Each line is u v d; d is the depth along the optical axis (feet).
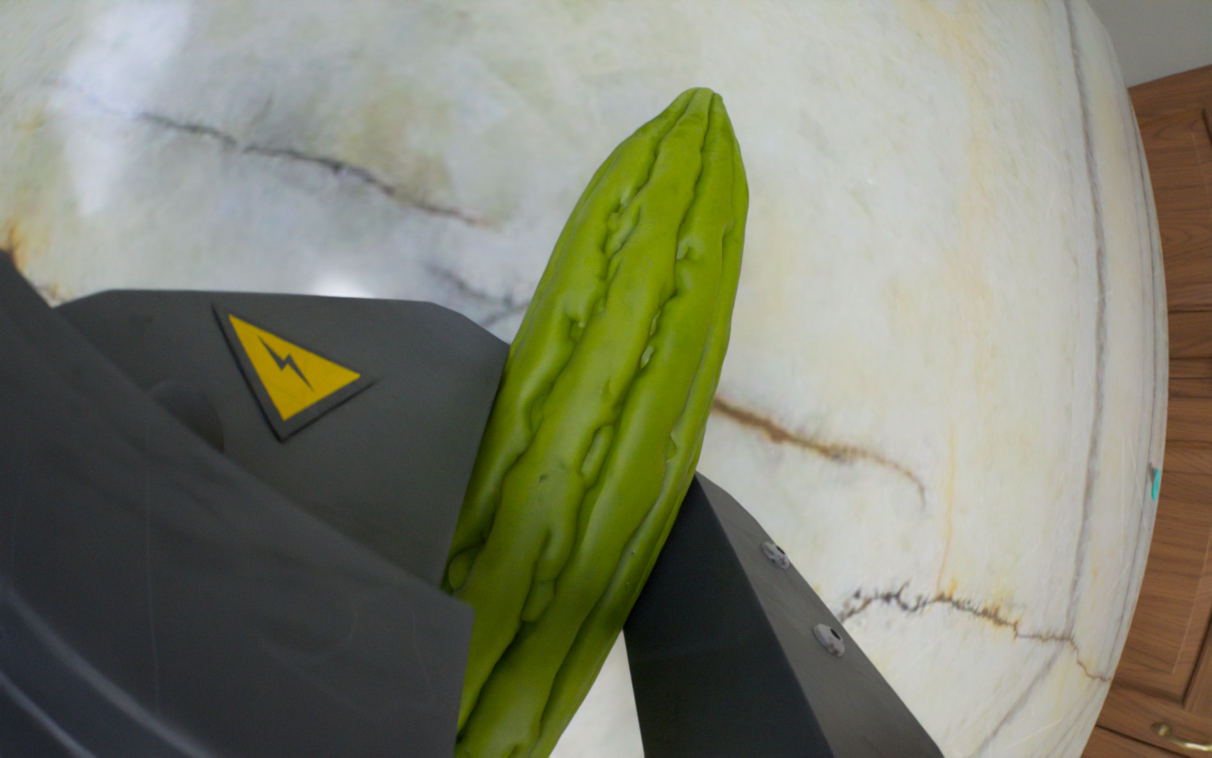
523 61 0.354
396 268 0.330
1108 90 0.848
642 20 0.384
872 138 0.467
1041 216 0.597
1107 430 0.698
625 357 0.249
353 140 0.317
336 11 0.306
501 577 0.232
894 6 0.498
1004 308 0.545
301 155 0.306
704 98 0.338
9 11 0.178
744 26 0.418
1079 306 0.642
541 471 0.239
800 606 0.238
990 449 0.533
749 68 0.418
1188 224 1.234
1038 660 0.635
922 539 0.491
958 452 0.509
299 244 0.308
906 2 0.508
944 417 0.498
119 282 0.263
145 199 0.267
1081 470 0.649
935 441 0.493
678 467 0.268
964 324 0.512
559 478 0.239
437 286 0.339
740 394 0.411
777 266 0.423
